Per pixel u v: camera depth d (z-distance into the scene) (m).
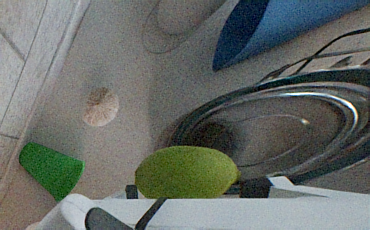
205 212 0.167
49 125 0.450
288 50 0.352
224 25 0.359
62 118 0.440
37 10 0.292
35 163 0.406
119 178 0.422
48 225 0.102
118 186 0.425
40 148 0.415
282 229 0.145
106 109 0.376
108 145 0.420
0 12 0.239
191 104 0.376
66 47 0.400
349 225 0.144
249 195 0.198
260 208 0.161
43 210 0.479
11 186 0.495
